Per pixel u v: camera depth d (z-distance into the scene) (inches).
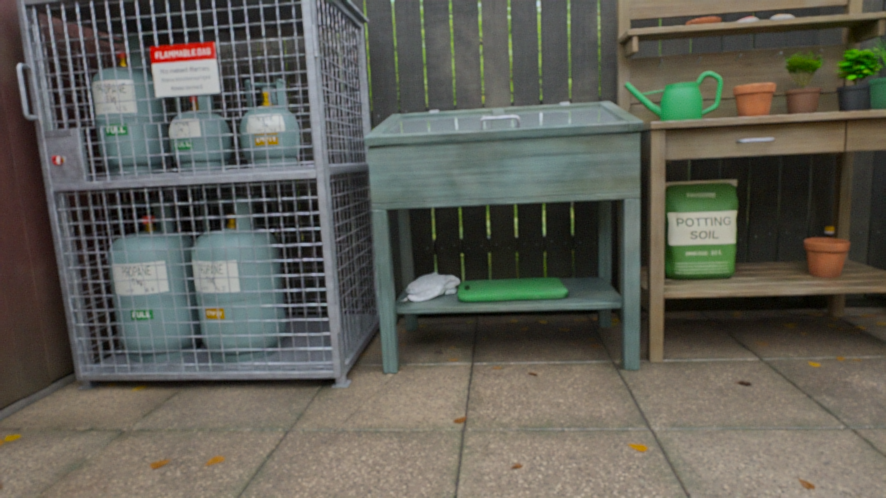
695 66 88.33
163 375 75.29
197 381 78.52
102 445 61.16
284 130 75.20
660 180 72.54
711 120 70.23
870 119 69.79
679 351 80.27
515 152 71.27
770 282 77.99
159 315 78.58
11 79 71.86
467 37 94.80
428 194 73.23
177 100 76.71
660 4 87.37
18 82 72.92
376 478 52.12
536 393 68.82
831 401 62.35
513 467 52.66
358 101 88.78
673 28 81.59
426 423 62.53
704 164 94.37
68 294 74.77
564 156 70.76
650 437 56.84
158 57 68.48
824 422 57.84
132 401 72.68
